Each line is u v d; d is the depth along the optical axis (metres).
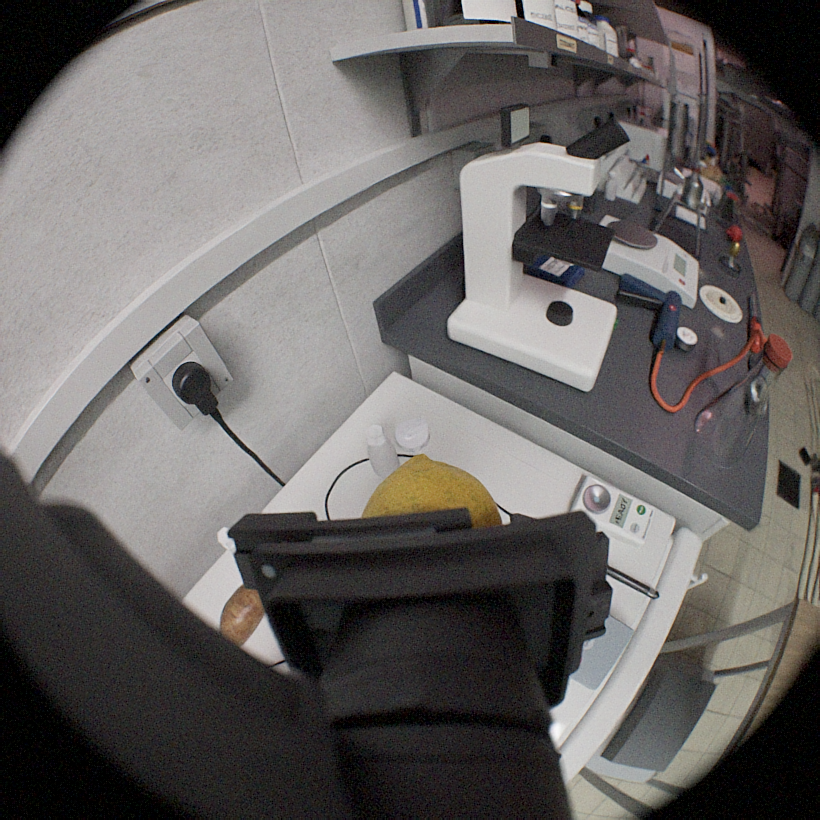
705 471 0.397
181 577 0.471
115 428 0.317
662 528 0.411
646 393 0.492
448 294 0.681
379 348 0.671
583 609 0.100
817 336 1.572
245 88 0.260
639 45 1.425
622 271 0.656
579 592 0.080
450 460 0.528
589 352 0.490
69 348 0.241
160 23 0.128
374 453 0.526
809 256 1.430
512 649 0.070
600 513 0.421
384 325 0.626
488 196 0.428
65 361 0.241
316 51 0.287
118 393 0.309
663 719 0.545
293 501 0.515
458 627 0.072
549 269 0.648
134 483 0.359
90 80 0.117
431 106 0.466
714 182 1.136
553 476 0.490
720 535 1.059
